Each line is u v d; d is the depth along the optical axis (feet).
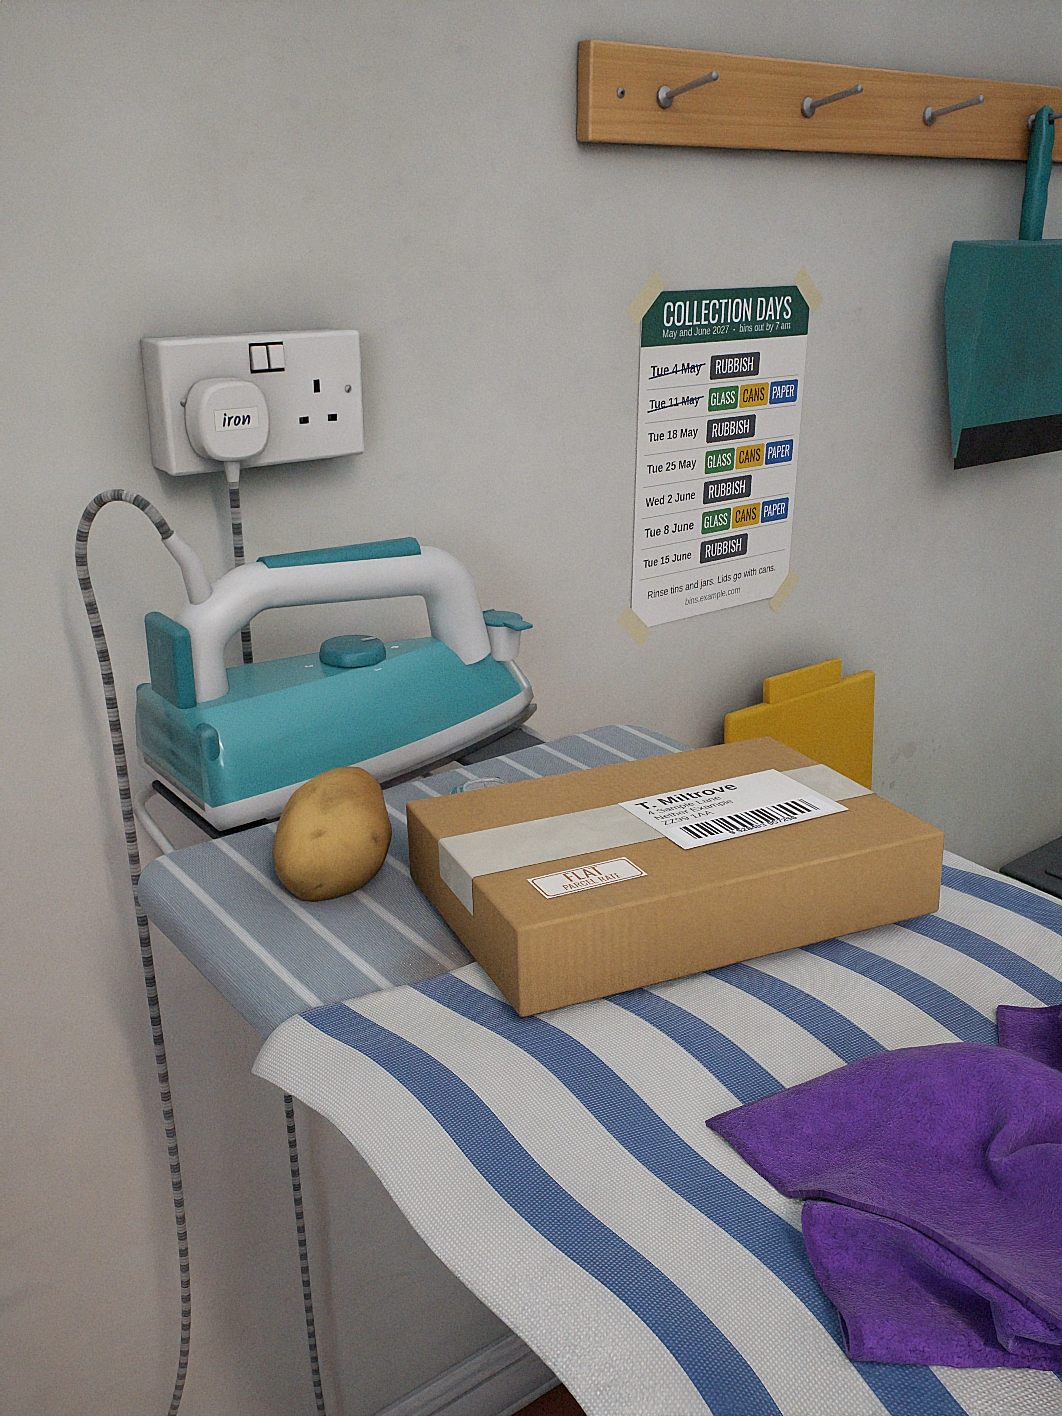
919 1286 1.438
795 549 4.287
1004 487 4.922
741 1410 1.290
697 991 2.005
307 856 2.208
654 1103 1.754
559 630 3.755
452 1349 4.416
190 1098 3.441
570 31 3.198
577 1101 1.757
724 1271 1.478
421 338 3.195
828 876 2.041
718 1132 1.687
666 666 4.073
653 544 3.877
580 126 3.269
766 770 2.390
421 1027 1.911
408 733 2.801
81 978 3.139
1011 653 5.301
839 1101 1.699
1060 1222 1.478
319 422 2.962
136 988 3.241
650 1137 1.690
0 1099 3.102
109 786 3.037
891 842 2.081
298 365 2.889
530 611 3.666
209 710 2.530
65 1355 3.437
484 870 2.021
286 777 2.594
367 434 3.181
